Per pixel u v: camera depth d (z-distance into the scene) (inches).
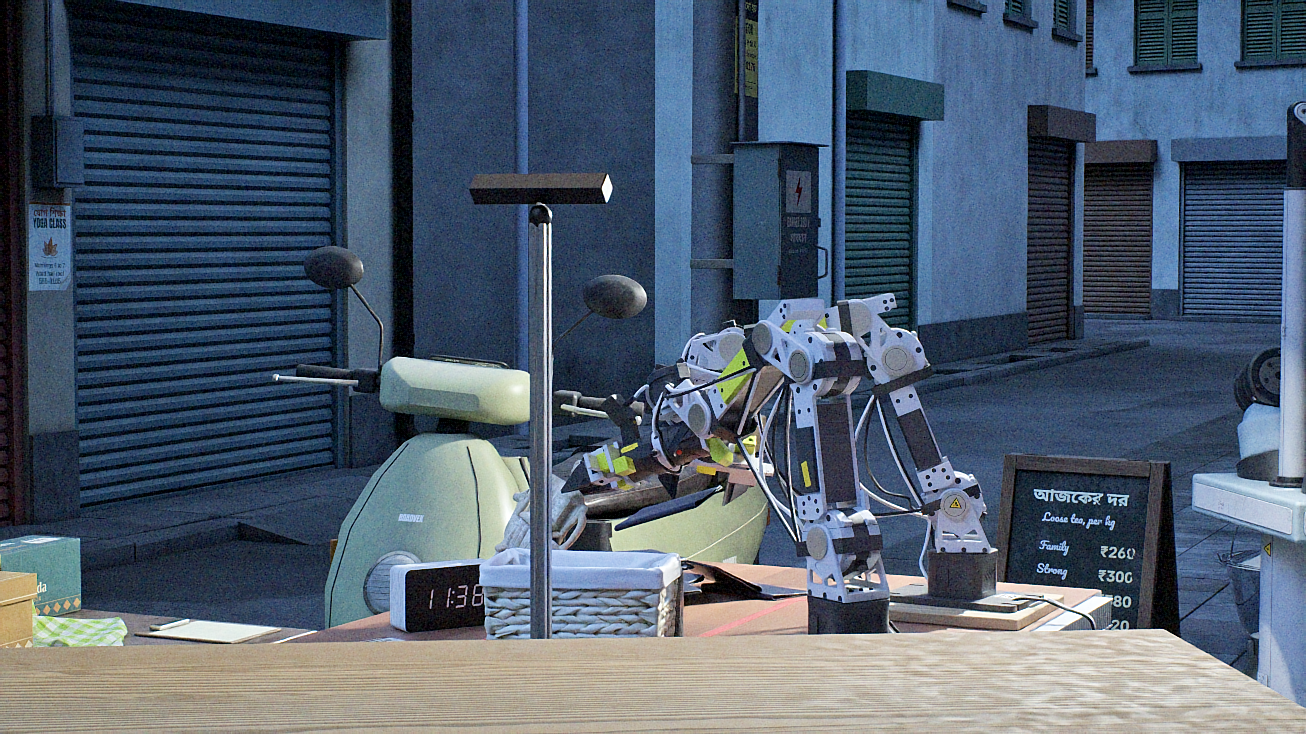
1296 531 162.66
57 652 71.28
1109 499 230.67
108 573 340.62
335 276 169.09
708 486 194.24
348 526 164.75
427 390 163.99
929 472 128.13
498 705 63.34
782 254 232.47
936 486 128.15
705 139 237.05
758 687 65.81
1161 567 232.61
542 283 104.15
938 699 64.13
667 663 69.45
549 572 105.44
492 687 65.82
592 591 109.32
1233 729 60.28
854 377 113.12
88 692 65.13
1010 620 123.81
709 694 64.82
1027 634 74.39
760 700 64.00
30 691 65.27
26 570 131.12
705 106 236.86
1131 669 68.48
